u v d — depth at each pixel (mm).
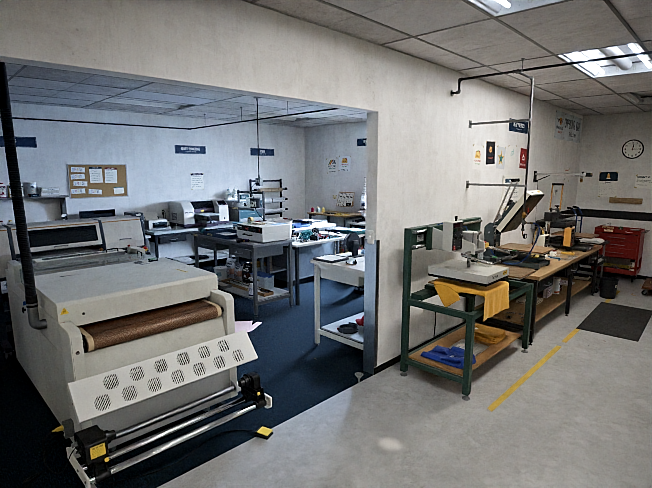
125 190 7194
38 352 3064
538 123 5954
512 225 4781
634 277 7053
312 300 5992
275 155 9378
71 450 2452
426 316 4337
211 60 2367
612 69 4298
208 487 2423
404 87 3652
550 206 6202
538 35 3068
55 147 6393
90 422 2499
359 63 3221
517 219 4737
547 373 3800
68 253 4370
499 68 4091
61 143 6444
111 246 4654
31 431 2918
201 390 3027
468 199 4700
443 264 3643
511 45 3329
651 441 2801
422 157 3964
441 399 3381
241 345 3068
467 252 3382
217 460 2656
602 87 4931
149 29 2109
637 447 2744
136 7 2053
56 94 5393
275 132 9308
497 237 4978
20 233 2622
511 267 4128
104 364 2561
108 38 1981
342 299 6039
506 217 4665
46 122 6270
